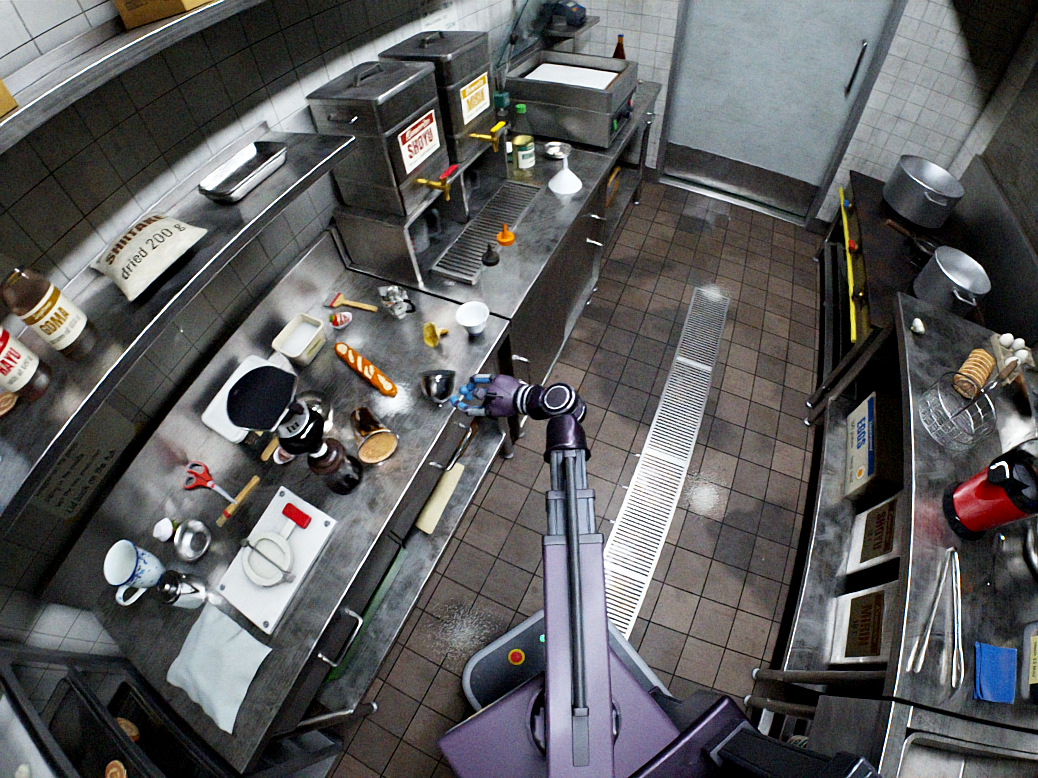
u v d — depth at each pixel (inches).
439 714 50.03
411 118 38.43
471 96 45.70
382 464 37.83
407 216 44.32
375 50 43.23
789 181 97.79
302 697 30.07
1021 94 46.20
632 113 72.79
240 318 40.88
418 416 40.36
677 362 79.79
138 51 15.57
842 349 71.31
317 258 47.34
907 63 60.56
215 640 27.94
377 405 41.23
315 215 46.02
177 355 35.32
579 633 21.80
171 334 34.09
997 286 48.86
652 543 62.09
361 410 38.41
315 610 30.75
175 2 17.32
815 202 95.01
